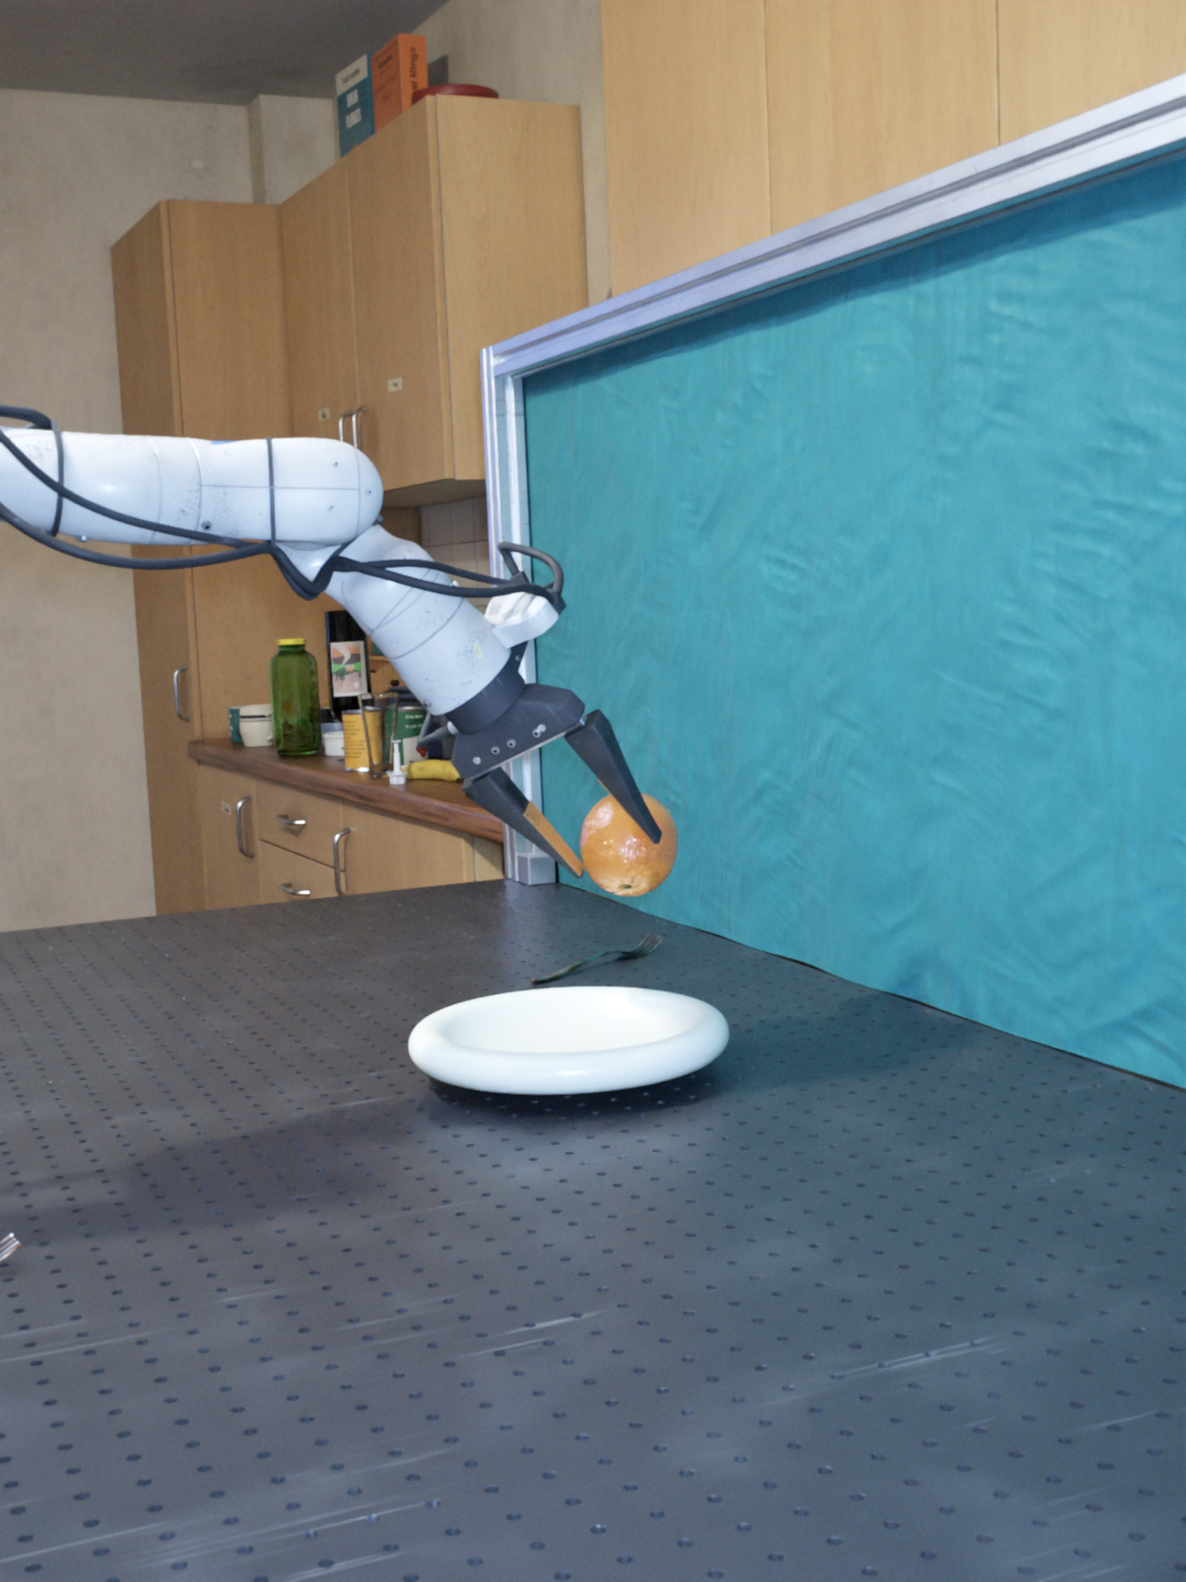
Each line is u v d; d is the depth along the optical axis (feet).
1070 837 4.510
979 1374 2.763
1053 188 4.181
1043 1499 2.384
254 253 14.443
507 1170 3.835
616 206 9.302
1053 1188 3.579
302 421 14.383
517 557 7.549
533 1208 3.592
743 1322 2.995
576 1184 3.726
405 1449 2.600
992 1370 2.775
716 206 8.412
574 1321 3.029
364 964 6.057
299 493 3.997
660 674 6.529
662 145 8.819
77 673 16.168
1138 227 4.116
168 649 15.142
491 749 4.435
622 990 4.861
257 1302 3.170
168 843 15.771
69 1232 3.568
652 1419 2.661
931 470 4.922
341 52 14.910
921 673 5.050
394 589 4.162
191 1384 2.848
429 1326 3.034
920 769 5.094
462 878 9.480
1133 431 4.188
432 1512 2.418
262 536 4.013
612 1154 3.913
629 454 6.626
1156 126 3.821
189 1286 3.258
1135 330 4.153
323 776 11.308
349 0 13.623
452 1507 2.429
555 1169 3.828
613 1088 4.211
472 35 13.392
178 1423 2.726
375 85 13.683
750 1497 2.422
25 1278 3.332
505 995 4.853
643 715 6.689
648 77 8.887
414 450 12.203
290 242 14.271
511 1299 3.135
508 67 12.872
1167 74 5.830
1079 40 6.177
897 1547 2.282
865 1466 2.493
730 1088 4.384
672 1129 4.074
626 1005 4.824
